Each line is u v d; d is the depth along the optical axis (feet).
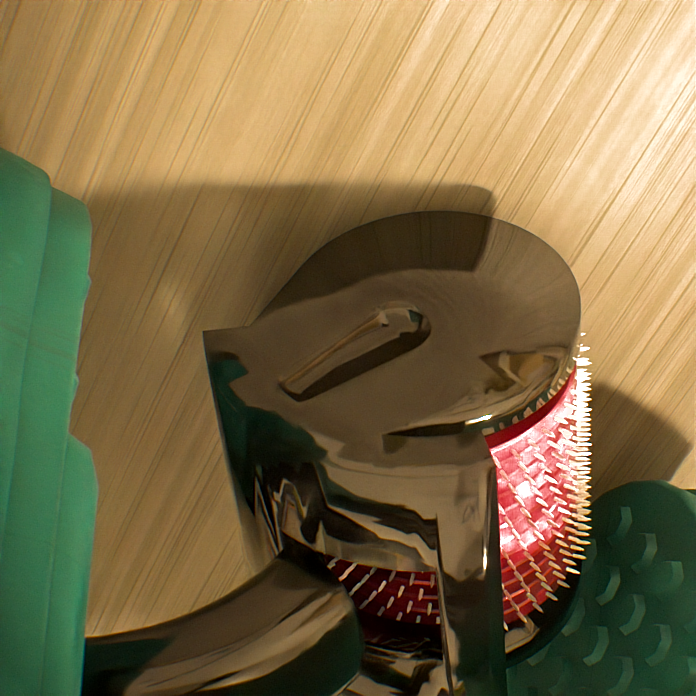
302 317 0.413
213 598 0.529
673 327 0.469
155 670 0.378
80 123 0.421
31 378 0.338
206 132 0.425
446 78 0.418
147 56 0.410
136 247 0.445
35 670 0.296
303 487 0.391
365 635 0.423
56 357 0.345
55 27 0.404
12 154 0.377
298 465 0.387
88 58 0.410
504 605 0.436
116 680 0.376
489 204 0.441
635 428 0.491
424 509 0.384
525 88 0.421
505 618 0.440
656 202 0.443
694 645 0.426
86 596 0.320
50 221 0.369
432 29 0.409
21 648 0.297
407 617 0.436
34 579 0.308
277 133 0.426
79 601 0.314
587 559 0.475
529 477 0.412
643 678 0.437
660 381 0.481
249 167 0.432
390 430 0.388
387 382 0.398
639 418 0.489
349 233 0.433
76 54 0.409
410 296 0.417
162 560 0.517
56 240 0.366
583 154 0.433
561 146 0.431
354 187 0.437
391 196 0.439
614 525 0.469
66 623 0.308
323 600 0.392
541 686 0.471
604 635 0.456
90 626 0.535
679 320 0.467
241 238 0.445
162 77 0.414
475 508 0.386
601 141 0.431
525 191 0.439
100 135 0.424
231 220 0.441
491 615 0.408
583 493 0.441
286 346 0.407
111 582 0.523
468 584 0.400
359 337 0.410
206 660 0.380
